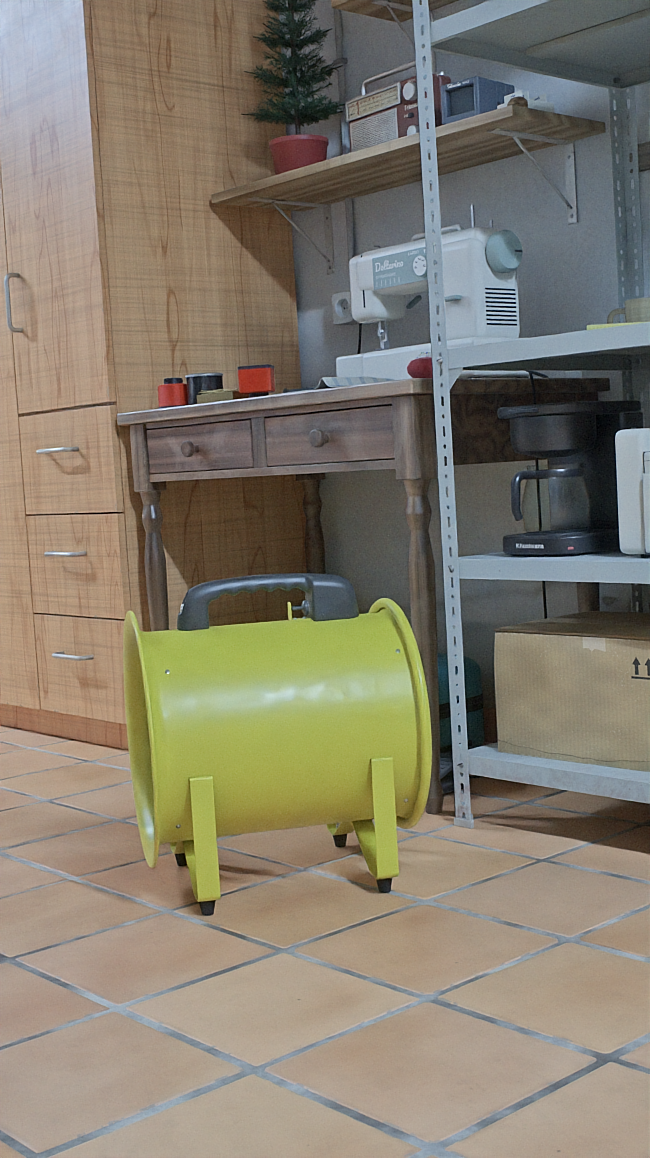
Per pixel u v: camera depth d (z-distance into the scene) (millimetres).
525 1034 1530
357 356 2805
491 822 2430
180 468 2955
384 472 3284
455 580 2365
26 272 3289
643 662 2169
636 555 2211
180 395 3006
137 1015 1653
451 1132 1316
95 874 2253
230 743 1980
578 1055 1467
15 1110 1414
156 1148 1317
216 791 1992
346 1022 1594
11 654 3524
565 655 2276
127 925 1985
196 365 3232
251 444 2774
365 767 2034
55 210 3170
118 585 3130
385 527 3300
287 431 2687
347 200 3263
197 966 1805
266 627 2105
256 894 2097
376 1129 1331
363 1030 1567
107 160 3061
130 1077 1478
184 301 3205
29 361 3318
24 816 2673
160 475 3015
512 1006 1610
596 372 2805
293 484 3431
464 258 2586
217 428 2847
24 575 3436
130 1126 1365
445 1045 1514
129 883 2192
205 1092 1435
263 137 3342
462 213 3025
